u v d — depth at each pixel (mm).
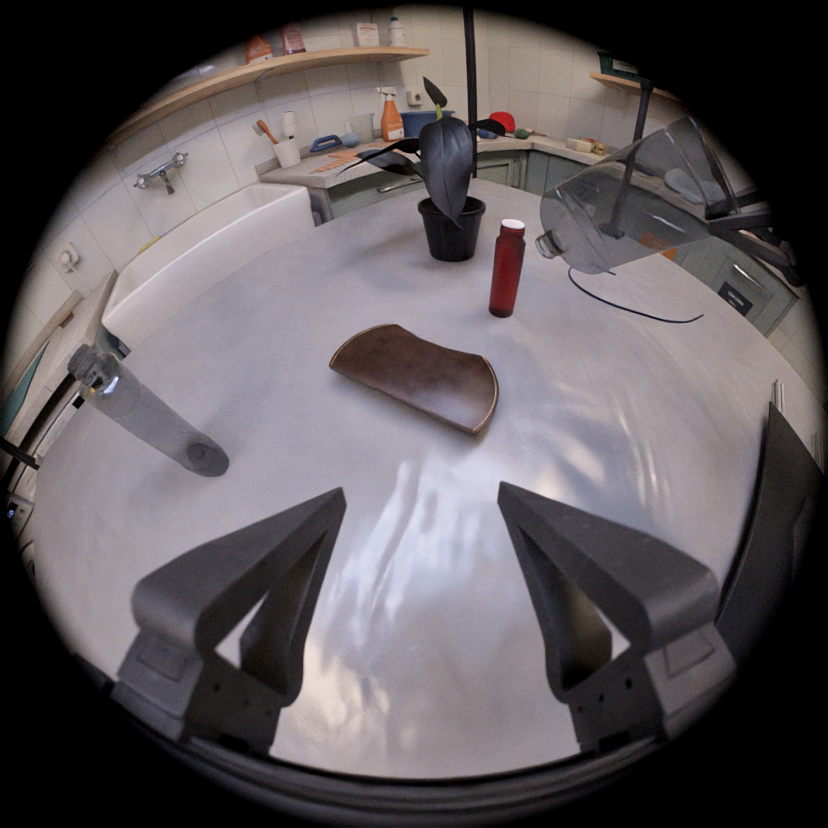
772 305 446
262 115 609
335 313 376
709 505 196
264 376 330
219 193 752
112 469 283
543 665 160
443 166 262
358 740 136
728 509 188
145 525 240
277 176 698
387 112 699
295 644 60
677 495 210
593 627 56
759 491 168
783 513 142
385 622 192
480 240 456
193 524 240
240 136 628
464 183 271
